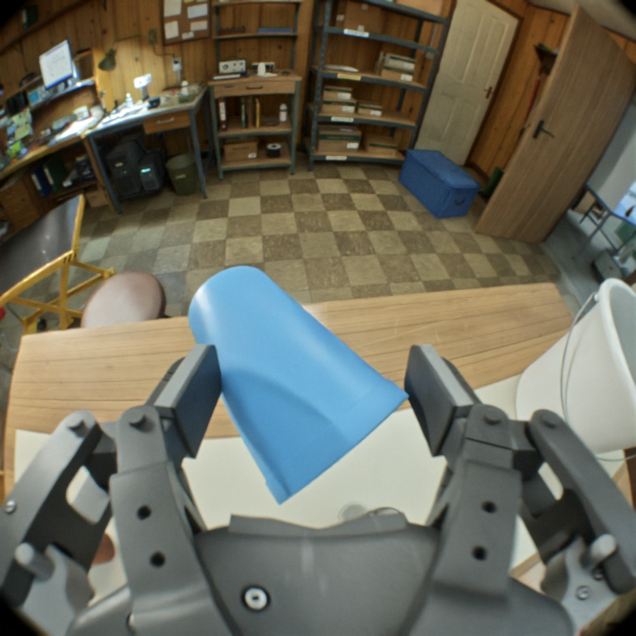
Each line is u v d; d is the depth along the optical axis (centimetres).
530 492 5.2
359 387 8.8
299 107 200.4
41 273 62.8
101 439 5.1
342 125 205.1
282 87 145.8
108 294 76.0
